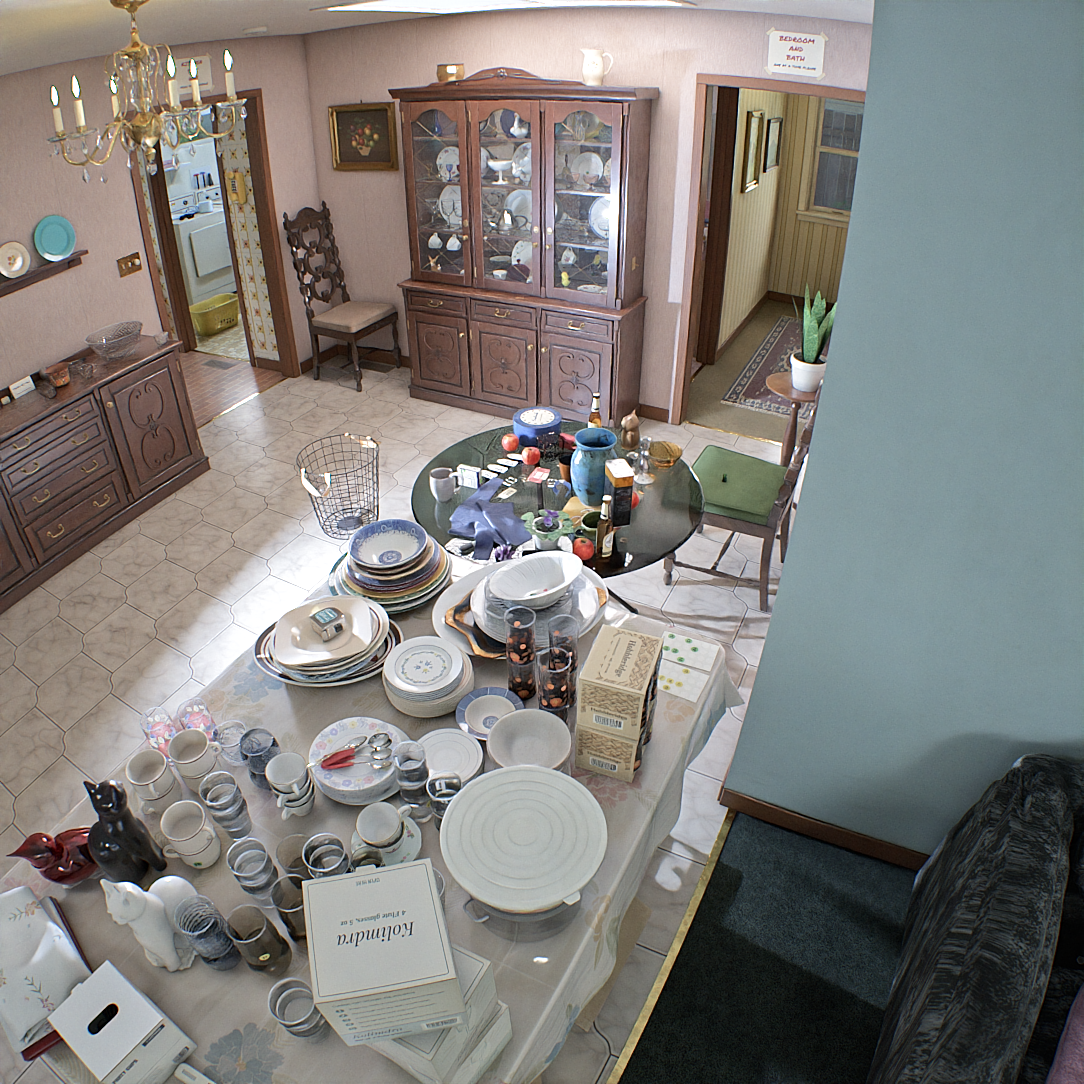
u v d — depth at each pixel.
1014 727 1.650
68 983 0.989
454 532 2.379
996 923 1.265
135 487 3.674
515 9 3.496
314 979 0.707
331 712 1.696
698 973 1.857
